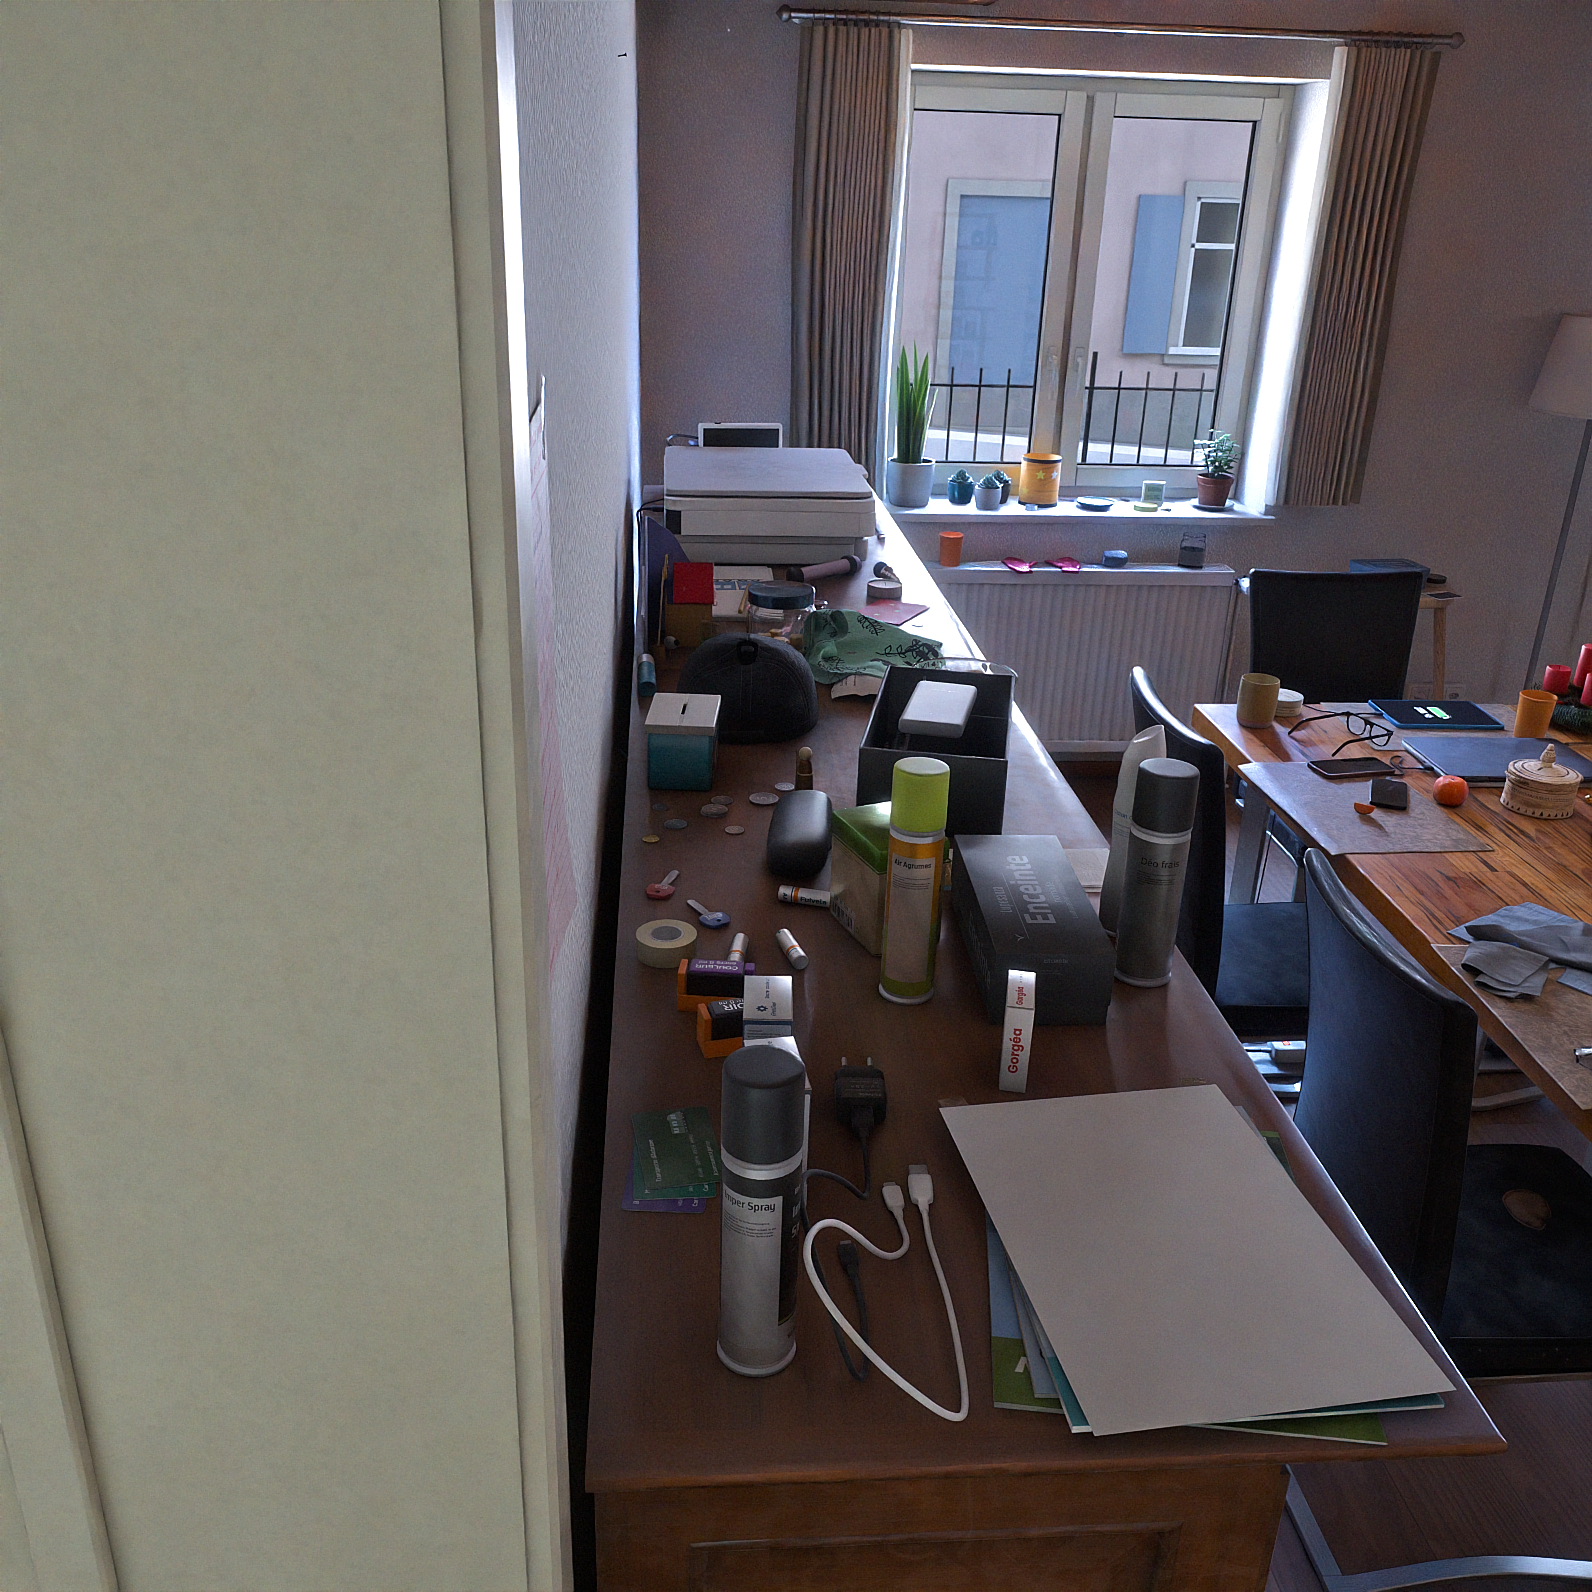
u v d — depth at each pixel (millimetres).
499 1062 565
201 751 503
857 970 1242
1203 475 4715
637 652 2048
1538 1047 1999
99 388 455
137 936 528
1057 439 4741
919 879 1148
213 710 498
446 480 474
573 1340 1012
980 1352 840
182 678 492
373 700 501
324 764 508
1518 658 4889
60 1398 593
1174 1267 890
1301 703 3235
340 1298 599
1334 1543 2155
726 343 4301
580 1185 1100
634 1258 905
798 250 4176
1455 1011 1676
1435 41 4057
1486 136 4237
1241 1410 787
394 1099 563
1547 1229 2094
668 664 1989
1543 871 2528
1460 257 4365
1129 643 4609
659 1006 1179
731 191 4141
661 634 2117
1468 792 2782
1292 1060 3315
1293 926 2936
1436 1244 1835
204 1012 542
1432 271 4375
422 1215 586
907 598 2355
